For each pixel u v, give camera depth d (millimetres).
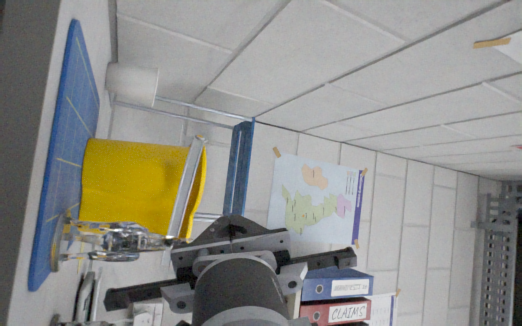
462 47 466
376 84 645
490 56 481
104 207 422
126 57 654
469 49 469
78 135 316
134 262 908
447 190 1626
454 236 1652
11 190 179
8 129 179
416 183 1506
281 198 1143
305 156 1197
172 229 418
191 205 448
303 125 1073
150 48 597
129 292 194
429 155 1336
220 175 1036
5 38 178
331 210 1253
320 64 584
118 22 511
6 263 178
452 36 440
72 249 432
